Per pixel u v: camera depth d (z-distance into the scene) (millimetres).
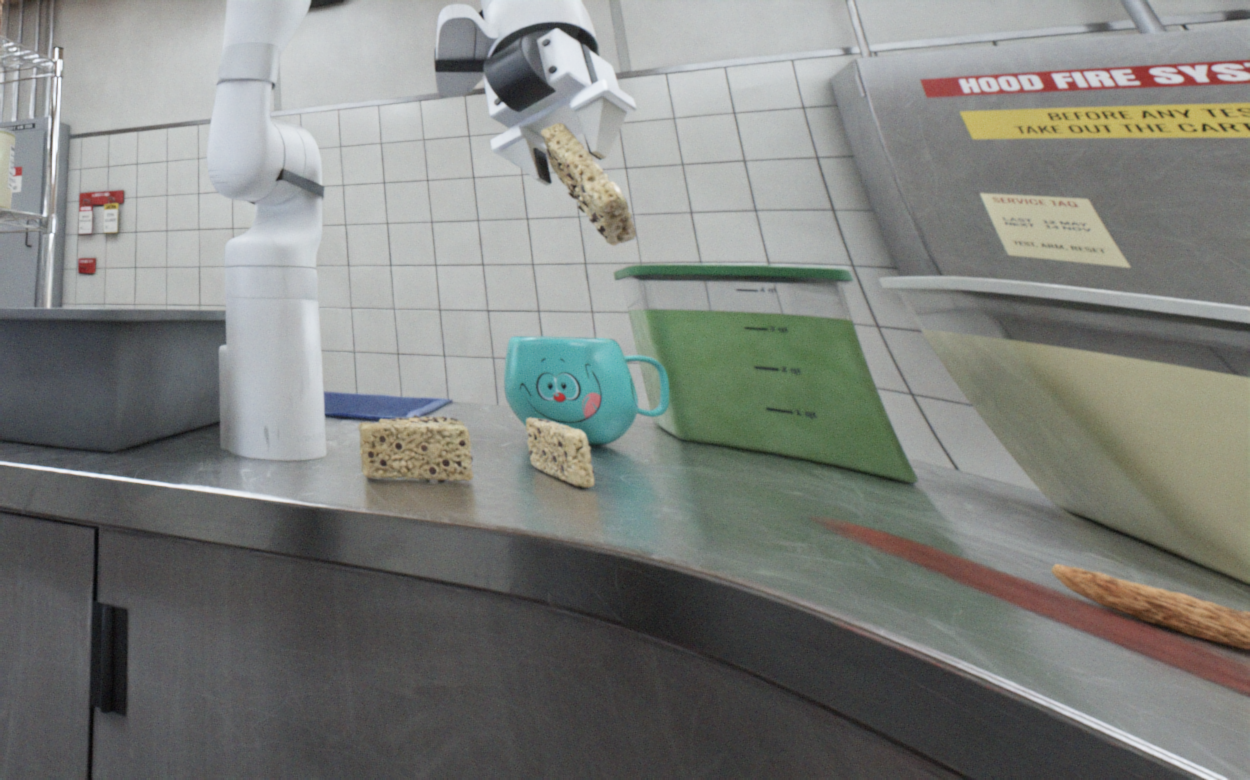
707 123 2499
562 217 2635
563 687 486
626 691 474
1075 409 799
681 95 2551
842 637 429
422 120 2935
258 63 789
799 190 2356
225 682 575
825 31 2424
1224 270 1958
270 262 752
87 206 3532
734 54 2510
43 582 664
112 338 734
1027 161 2052
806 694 431
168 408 814
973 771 416
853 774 444
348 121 3067
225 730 568
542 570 480
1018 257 2021
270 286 746
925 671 421
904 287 906
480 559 496
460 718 505
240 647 575
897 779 440
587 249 2574
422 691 517
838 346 846
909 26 2355
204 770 569
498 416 1043
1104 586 578
